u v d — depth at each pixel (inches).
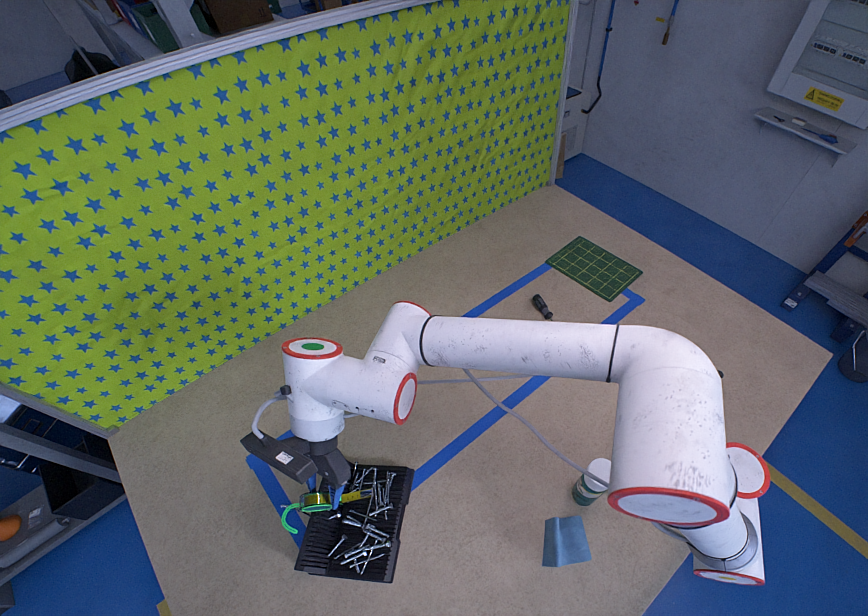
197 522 31.54
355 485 32.33
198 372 38.71
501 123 44.21
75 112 20.61
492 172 48.77
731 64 81.34
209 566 29.77
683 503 12.43
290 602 28.61
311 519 28.63
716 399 13.74
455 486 33.56
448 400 38.06
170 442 35.32
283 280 38.71
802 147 81.36
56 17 162.14
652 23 87.47
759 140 86.92
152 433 35.77
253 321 39.42
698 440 12.51
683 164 104.44
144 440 35.38
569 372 17.68
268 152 29.82
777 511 65.24
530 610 28.64
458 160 43.74
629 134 110.70
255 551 30.46
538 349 17.43
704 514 12.96
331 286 43.53
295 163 31.86
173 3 36.37
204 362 38.46
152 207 26.76
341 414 20.81
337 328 42.77
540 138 50.39
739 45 77.97
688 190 108.14
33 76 176.46
